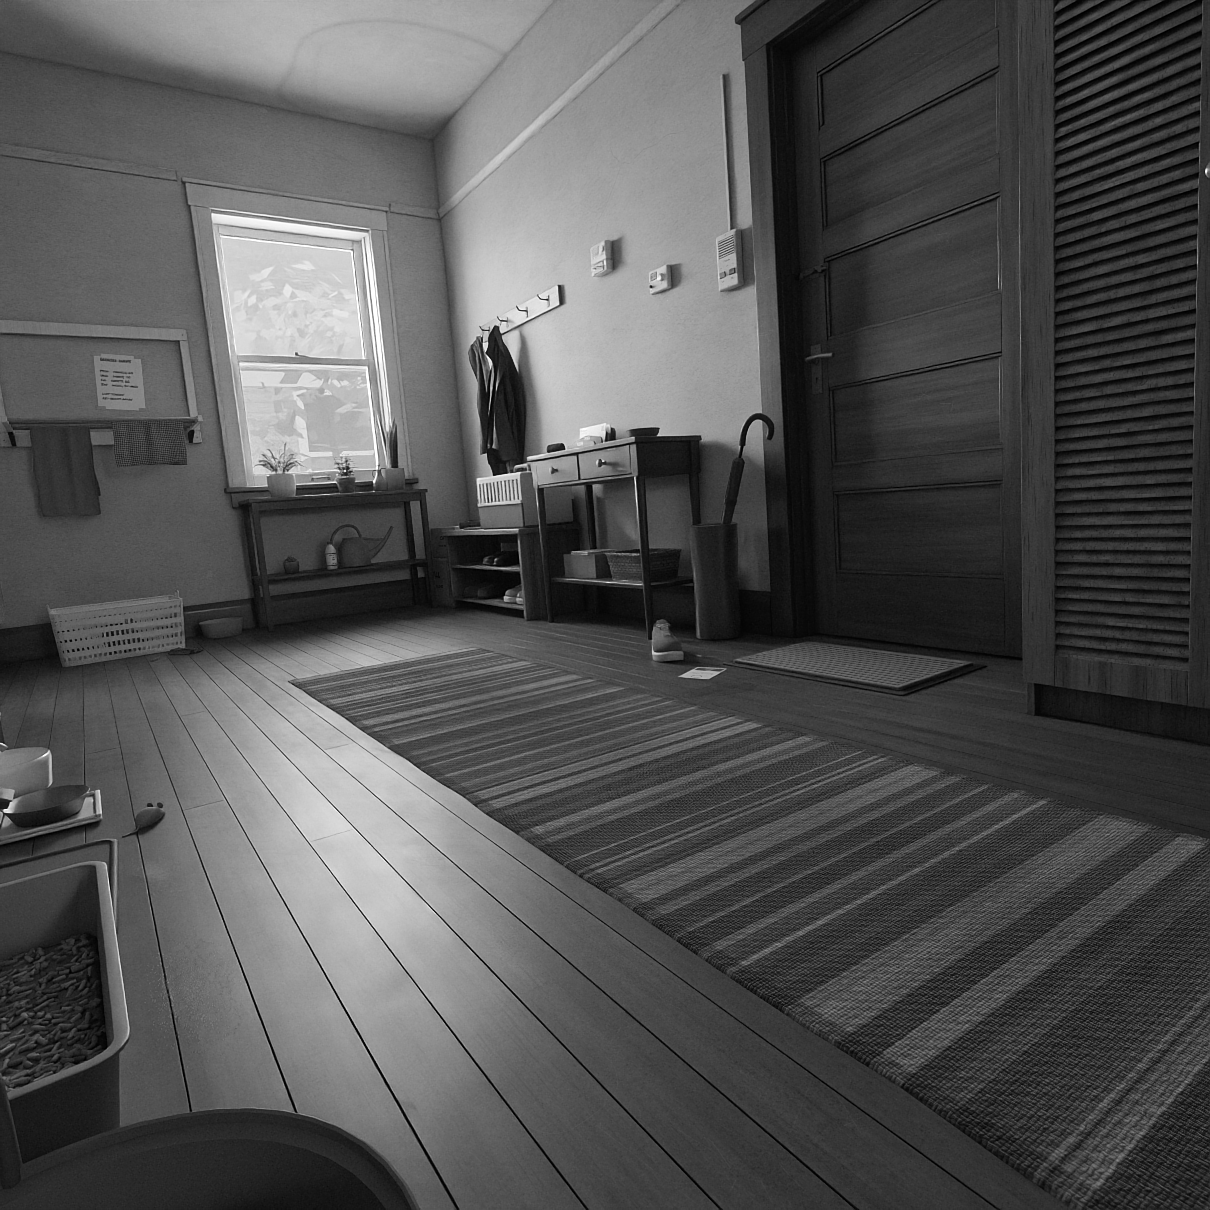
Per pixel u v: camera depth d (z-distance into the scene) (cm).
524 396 433.7
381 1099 75.2
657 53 308.8
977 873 108.1
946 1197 60.5
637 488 301.3
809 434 282.0
